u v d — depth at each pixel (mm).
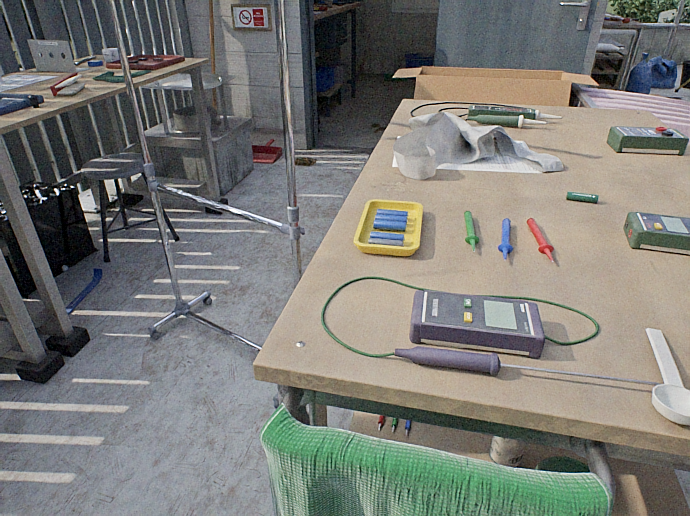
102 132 2782
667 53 5547
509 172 945
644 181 901
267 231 2485
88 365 1647
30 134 2314
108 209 2729
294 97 3437
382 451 432
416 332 503
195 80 2324
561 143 1100
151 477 1280
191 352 1699
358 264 653
